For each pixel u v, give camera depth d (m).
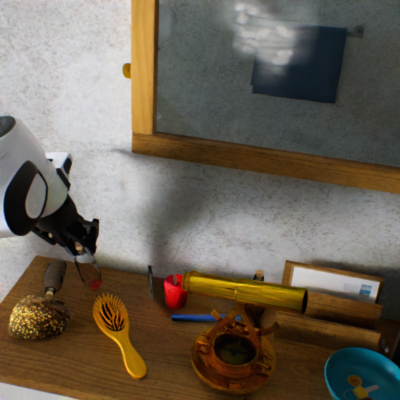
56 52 0.996
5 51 1.014
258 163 1.004
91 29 0.961
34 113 1.070
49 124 1.076
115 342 1.050
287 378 1.005
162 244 1.172
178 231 1.147
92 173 1.115
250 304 0.899
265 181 1.047
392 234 1.052
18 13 0.972
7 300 1.125
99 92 1.020
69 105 1.046
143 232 1.166
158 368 1.005
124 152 1.075
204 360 0.981
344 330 1.028
